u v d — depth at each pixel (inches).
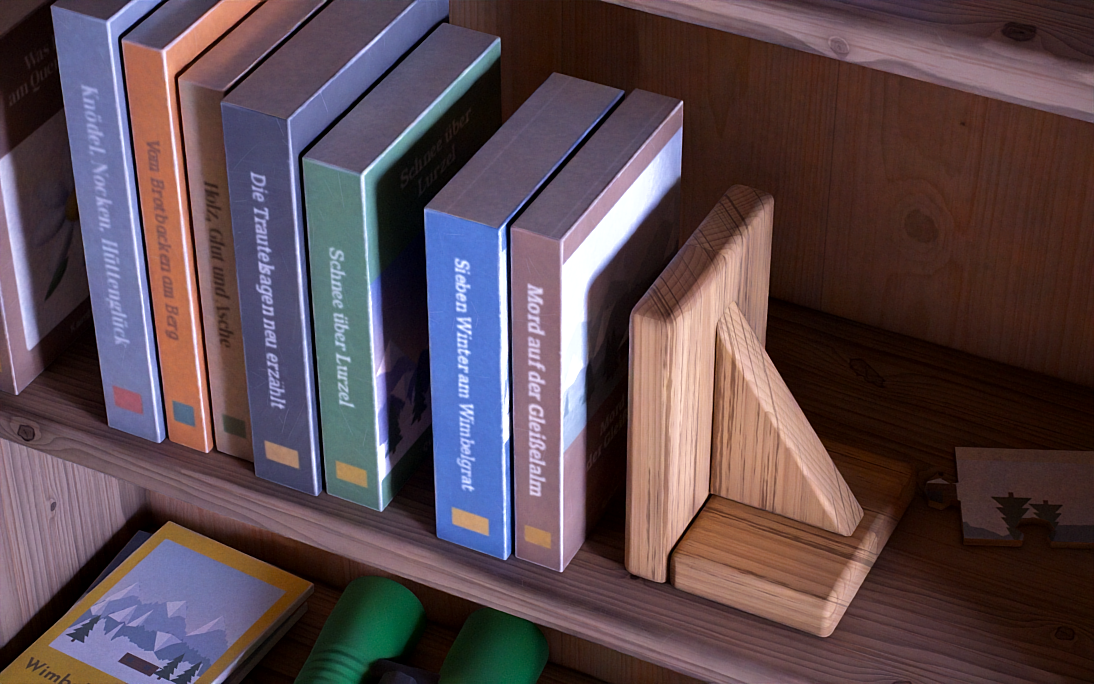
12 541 60.56
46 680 60.34
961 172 49.13
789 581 44.90
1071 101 34.69
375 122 44.33
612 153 43.91
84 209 46.46
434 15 46.82
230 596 62.56
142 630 61.65
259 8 45.82
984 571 46.36
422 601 63.34
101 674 60.49
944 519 47.46
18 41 47.12
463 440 45.33
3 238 48.45
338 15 45.62
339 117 44.57
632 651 45.74
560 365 43.48
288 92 43.63
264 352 46.41
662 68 50.97
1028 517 47.24
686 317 42.87
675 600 45.79
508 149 44.02
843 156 50.17
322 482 48.02
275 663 62.32
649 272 46.10
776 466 45.54
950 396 50.28
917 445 49.12
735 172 51.58
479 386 44.40
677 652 45.22
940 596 45.85
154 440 49.21
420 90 45.13
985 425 49.59
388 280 45.13
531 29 51.91
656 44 50.71
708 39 50.07
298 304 45.31
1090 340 49.94
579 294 43.28
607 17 50.88
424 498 47.97
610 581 46.18
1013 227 49.29
